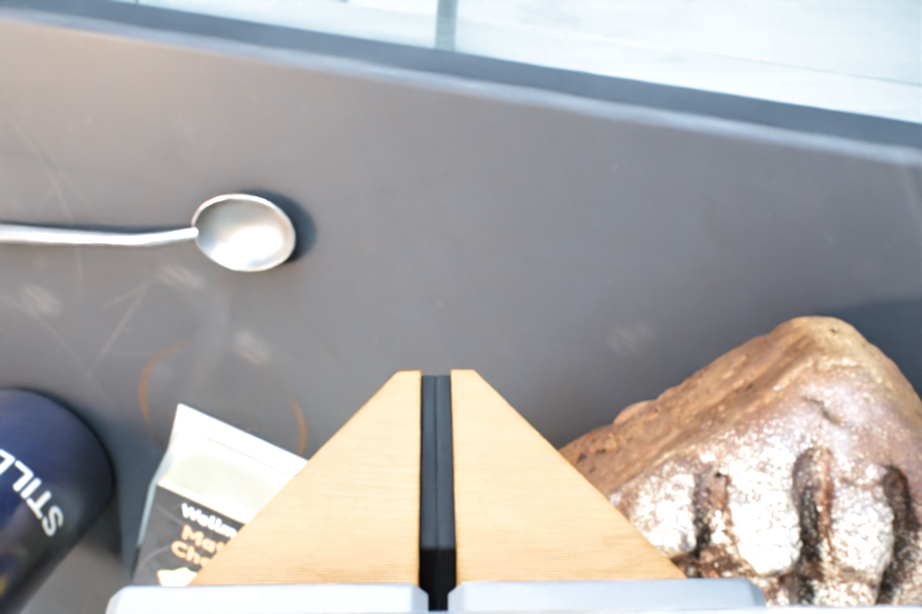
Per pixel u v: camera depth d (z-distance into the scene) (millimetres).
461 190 367
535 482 115
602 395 392
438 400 129
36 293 440
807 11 629
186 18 387
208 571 103
